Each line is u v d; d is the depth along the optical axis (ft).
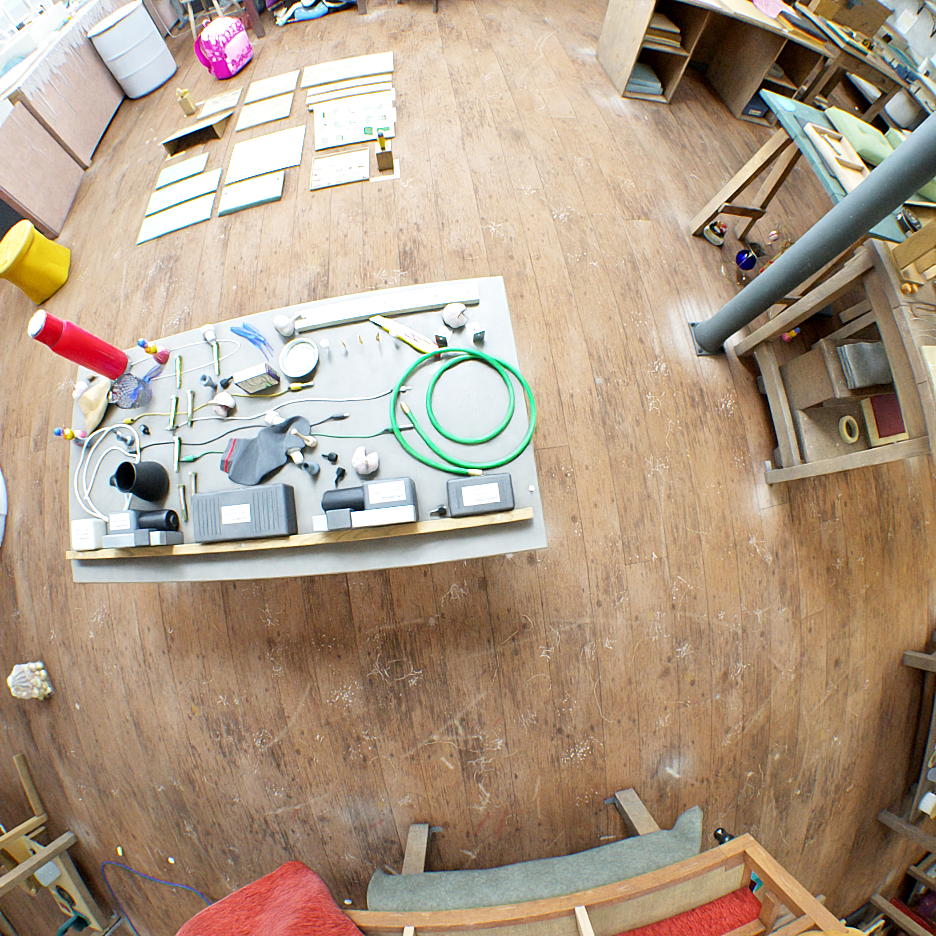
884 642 4.388
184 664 4.211
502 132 5.620
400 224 5.240
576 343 4.992
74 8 3.601
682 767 4.131
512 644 4.402
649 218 5.388
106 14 3.995
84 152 5.301
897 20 4.020
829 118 2.786
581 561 4.571
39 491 4.480
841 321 5.270
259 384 2.819
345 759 4.103
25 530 4.364
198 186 5.333
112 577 2.634
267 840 3.803
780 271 3.225
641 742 4.203
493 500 2.645
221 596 4.385
